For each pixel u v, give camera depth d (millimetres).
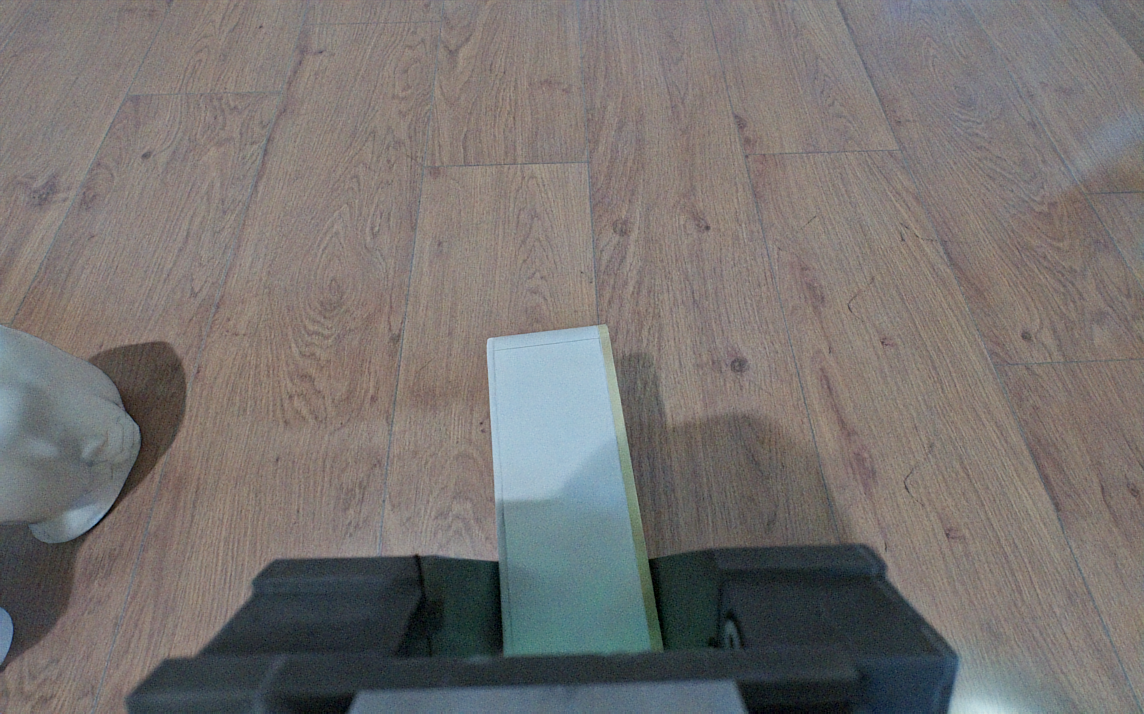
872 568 68
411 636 63
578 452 134
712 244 252
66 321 229
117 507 195
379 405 214
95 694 169
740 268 246
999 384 221
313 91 296
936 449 208
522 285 240
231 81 299
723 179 270
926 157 279
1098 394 219
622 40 319
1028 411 215
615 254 248
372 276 241
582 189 266
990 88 303
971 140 284
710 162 275
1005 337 231
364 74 303
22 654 174
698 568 81
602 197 264
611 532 126
